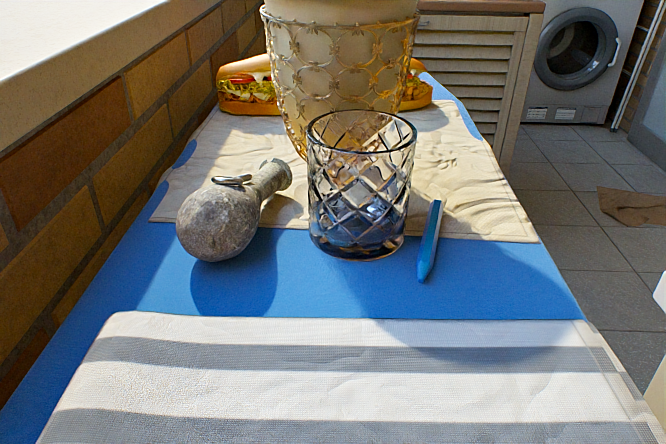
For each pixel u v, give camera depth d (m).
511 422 0.254
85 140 0.442
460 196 0.476
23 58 0.354
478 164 0.537
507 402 0.264
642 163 2.533
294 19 0.388
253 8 1.214
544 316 0.337
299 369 0.282
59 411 0.250
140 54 0.515
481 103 1.554
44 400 0.274
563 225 2.024
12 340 0.350
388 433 0.248
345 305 0.344
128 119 0.527
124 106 0.517
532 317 0.336
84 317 0.330
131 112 0.541
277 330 0.308
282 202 0.462
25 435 0.256
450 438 0.246
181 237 0.353
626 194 2.248
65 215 0.413
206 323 0.311
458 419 0.255
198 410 0.257
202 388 0.269
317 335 0.305
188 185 0.487
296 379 0.276
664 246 1.901
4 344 0.342
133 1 0.575
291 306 0.342
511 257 0.394
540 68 2.746
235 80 0.623
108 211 0.490
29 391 0.279
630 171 2.453
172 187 0.484
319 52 0.398
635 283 1.708
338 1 0.365
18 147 0.354
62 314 0.412
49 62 0.358
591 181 2.356
